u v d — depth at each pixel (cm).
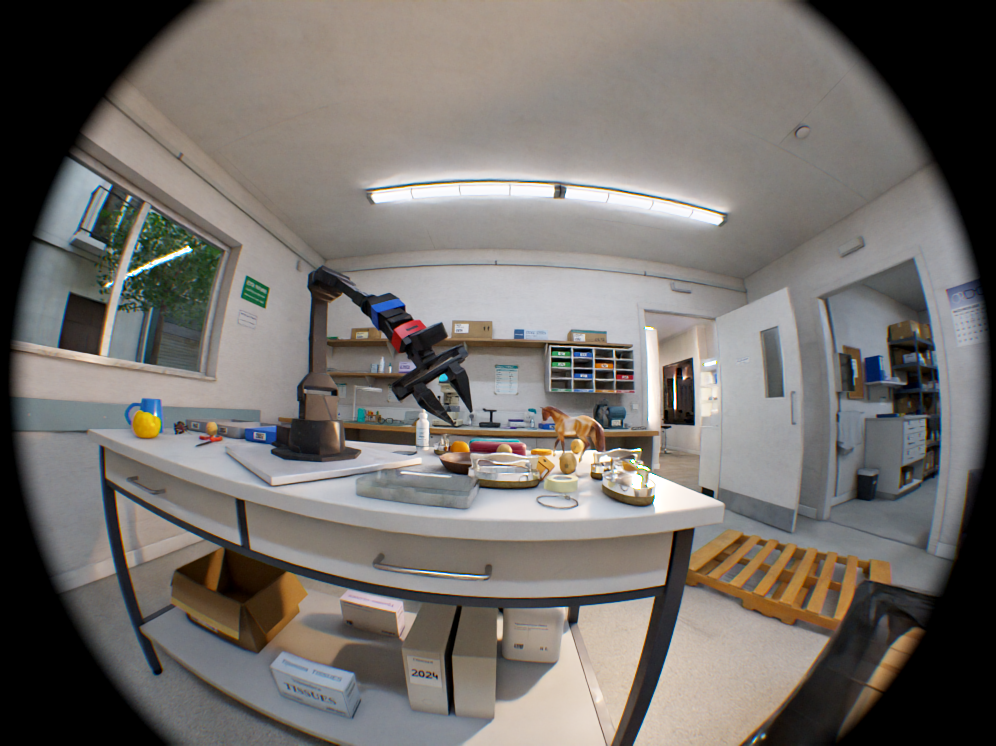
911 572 51.0
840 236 134.8
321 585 121.9
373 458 61.2
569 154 152.9
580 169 165.5
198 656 37.5
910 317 193.6
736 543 159.6
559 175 173.7
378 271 281.3
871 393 185.4
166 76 44.1
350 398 269.0
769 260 225.0
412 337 42.5
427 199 202.3
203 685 38.3
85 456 56.5
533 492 46.0
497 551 36.4
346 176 165.4
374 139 136.4
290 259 224.4
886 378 171.6
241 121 94.3
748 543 140.7
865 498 158.5
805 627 63.9
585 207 207.0
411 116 122.9
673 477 400.4
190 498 37.3
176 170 88.1
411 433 260.1
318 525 36.9
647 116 112.9
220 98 73.8
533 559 36.2
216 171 118.3
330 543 36.6
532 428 229.7
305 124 112.8
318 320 62.9
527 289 276.5
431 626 57.2
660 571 35.5
